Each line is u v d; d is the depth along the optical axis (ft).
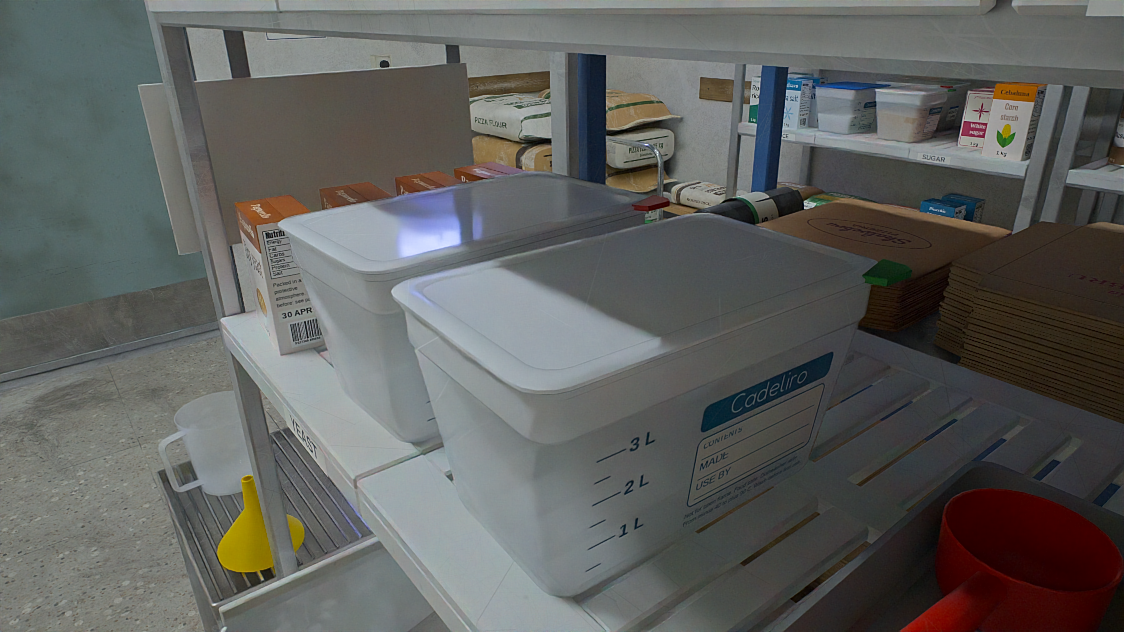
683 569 1.404
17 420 8.655
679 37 0.593
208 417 8.648
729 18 0.550
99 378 9.607
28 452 8.022
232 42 2.502
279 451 4.402
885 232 3.312
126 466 7.747
